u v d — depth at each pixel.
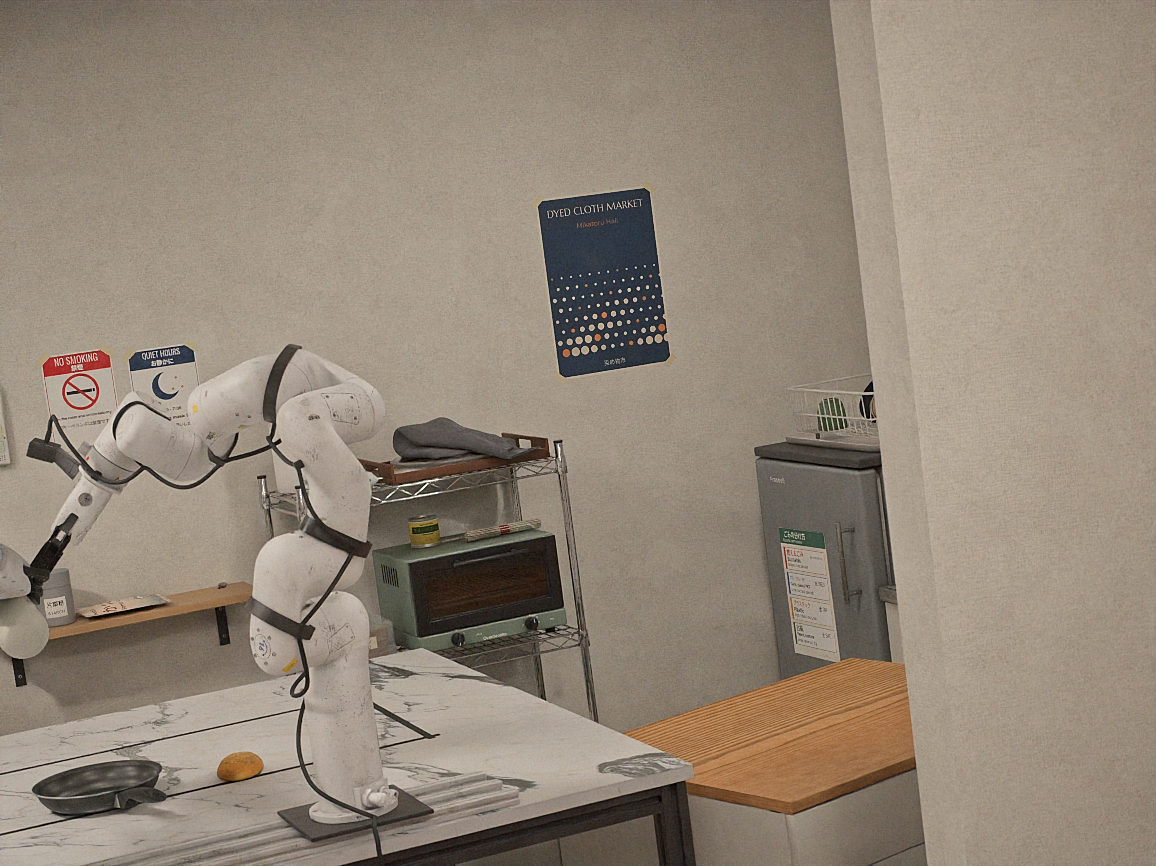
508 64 4.890
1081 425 2.897
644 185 5.037
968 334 2.819
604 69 4.984
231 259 4.659
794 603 5.002
